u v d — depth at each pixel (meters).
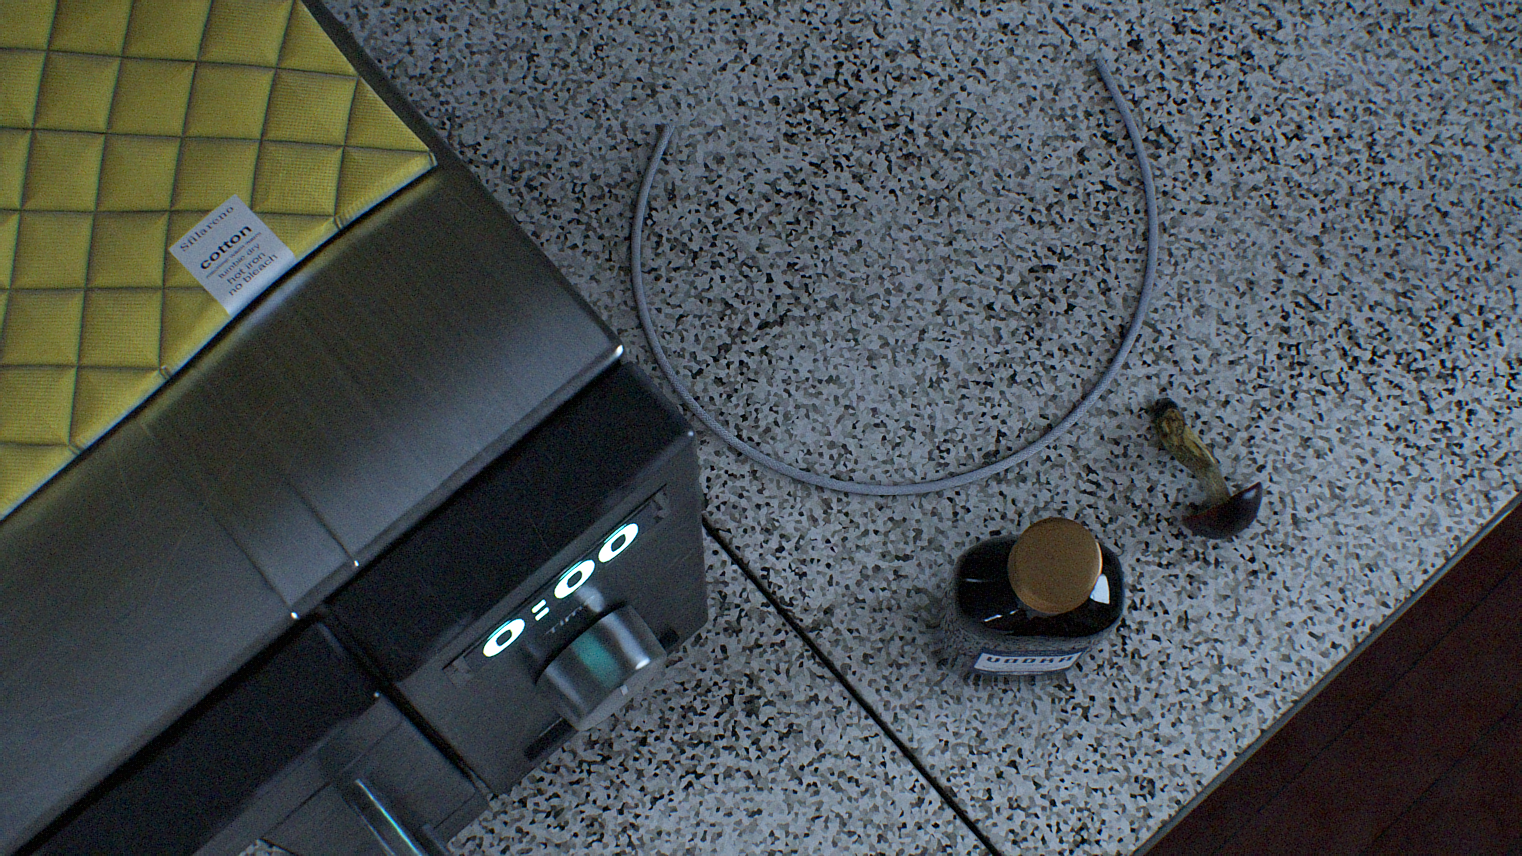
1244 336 0.926
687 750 0.875
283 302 0.618
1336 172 0.948
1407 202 0.945
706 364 0.919
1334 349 0.925
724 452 0.909
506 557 0.601
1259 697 0.884
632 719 0.878
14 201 0.619
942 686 0.883
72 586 0.595
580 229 0.935
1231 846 1.773
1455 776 1.791
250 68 0.627
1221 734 0.880
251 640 0.591
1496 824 1.780
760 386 0.917
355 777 0.644
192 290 0.607
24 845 0.578
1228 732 0.880
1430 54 0.964
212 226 0.613
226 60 0.628
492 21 0.961
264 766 0.584
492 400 0.611
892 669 0.885
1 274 0.612
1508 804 1.785
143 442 0.606
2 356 0.602
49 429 0.595
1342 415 0.917
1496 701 1.809
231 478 0.604
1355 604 0.895
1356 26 0.968
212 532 0.599
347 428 0.608
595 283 0.928
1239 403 0.918
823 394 0.916
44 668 0.588
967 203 0.941
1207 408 0.917
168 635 0.591
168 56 0.630
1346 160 0.950
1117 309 0.929
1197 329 0.927
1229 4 0.969
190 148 0.622
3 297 0.609
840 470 0.907
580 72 0.955
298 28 0.630
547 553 0.602
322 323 0.617
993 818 0.869
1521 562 1.842
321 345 0.615
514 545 0.602
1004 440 0.912
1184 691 0.884
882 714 0.880
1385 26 0.968
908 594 0.894
